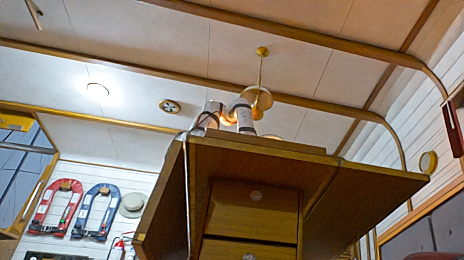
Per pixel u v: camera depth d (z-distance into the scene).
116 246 3.220
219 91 2.767
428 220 1.772
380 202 1.252
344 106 2.860
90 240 3.299
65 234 3.271
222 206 1.078
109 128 3.230
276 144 1.031
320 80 2.635
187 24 2.243
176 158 0.926
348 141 3.295
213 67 2.552
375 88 2.677
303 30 2.237
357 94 2.754
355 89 2.707
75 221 3.351
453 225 1.580
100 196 3.532
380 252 2.238
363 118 2.898
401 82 2.588
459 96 2.086
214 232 1.030
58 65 2.576
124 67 2.532
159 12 2.174
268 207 1.115
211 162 1.050
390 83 2.630
